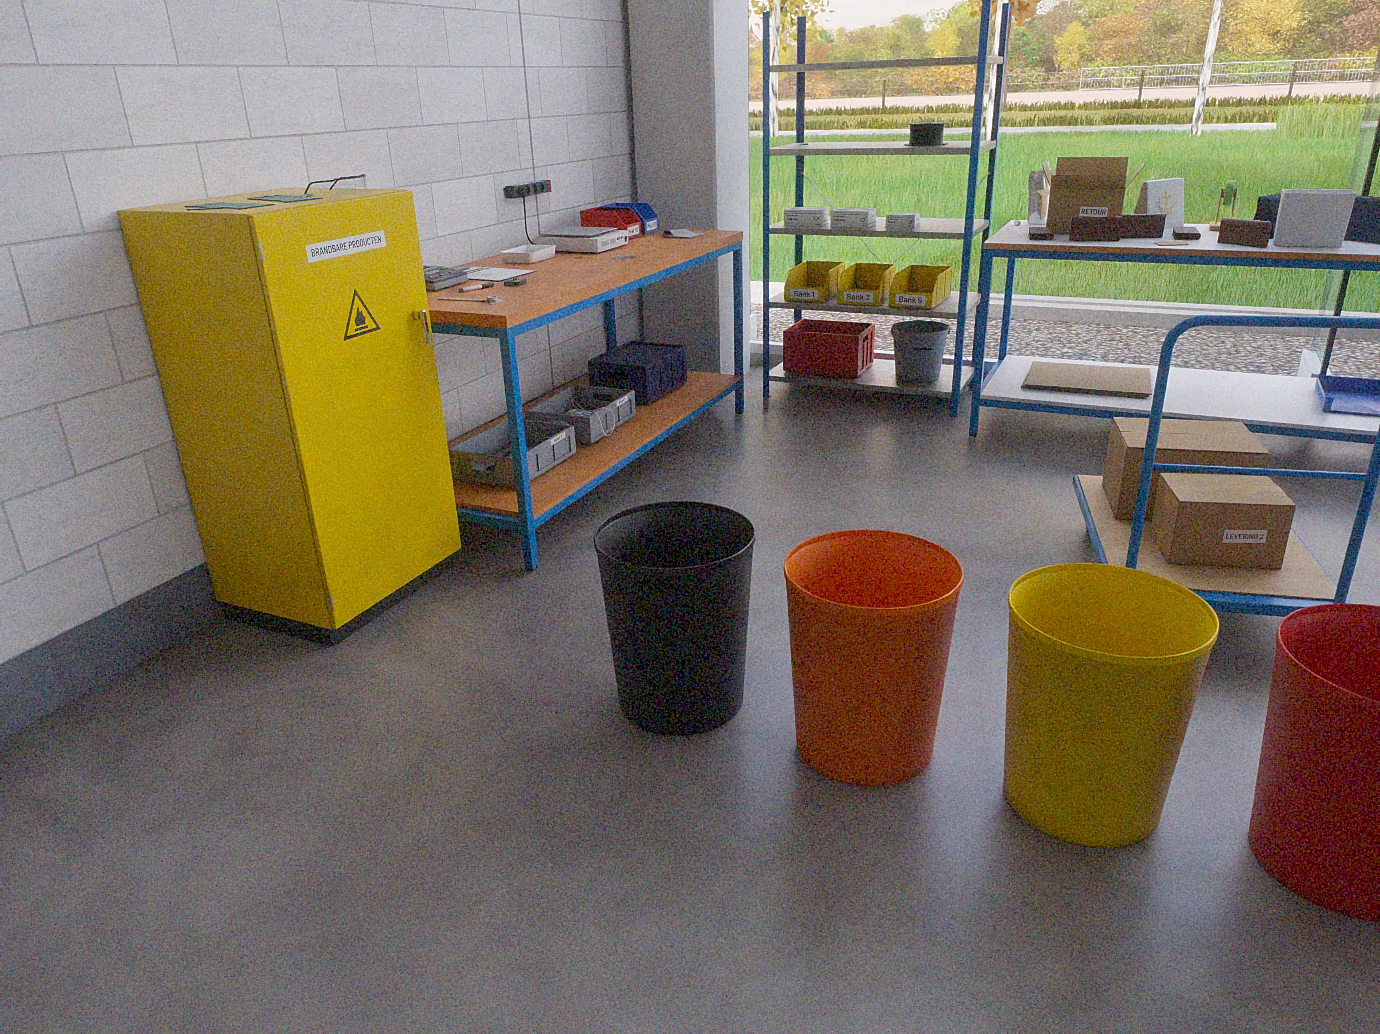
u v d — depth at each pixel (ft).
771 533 11.684
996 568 10.657
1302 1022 5.477
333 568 9.263
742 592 7.801
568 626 9.811
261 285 8.135
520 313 9.993
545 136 14.159
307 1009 5.774
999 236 13.947
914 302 15.218
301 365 8.558
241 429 8.913
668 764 7.755
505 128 13.302
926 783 7.443
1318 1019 5.491
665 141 15.927
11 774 7.919
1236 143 69.784
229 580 9.857
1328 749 5.831
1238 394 13.903
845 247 31.874
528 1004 5.755
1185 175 47.441
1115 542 9.726
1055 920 6.196
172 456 9.425
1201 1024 5.487
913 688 7.050
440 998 5.814
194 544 9.792
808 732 7.528
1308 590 8.707
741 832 7.021
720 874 6.654
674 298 16.921
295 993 5.881
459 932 6.268
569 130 14.688
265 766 7.904
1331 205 11.939
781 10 96.929
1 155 7.676
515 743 8.073
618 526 8.349
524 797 7.449
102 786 7.740
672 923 6.277
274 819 7.315
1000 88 14.913
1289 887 6.349
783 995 5.753
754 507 12.421
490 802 7.410
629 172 16.467
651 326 17.322
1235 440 9.943
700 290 16.653
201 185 9.286
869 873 6.617
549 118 14.184
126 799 7.584
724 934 6.182
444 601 10.385
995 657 9.025
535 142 13.962
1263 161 51.222
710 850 6.866
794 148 15.049
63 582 8.628
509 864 6.807
